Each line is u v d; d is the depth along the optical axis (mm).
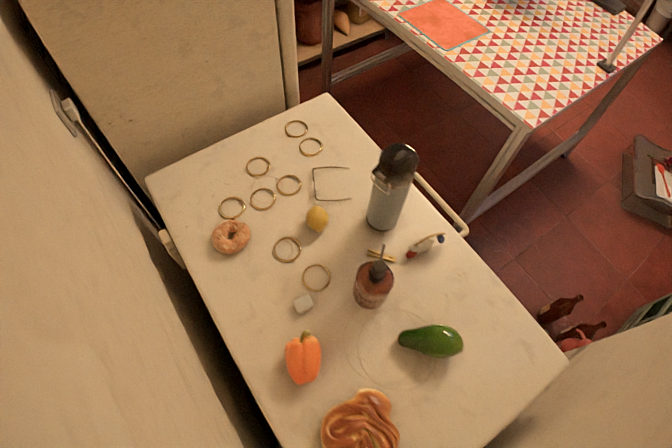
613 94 1706
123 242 752
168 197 969
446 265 888
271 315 823
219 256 890
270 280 863
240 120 1157
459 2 1435
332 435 670
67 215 503
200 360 849
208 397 722
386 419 690
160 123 992
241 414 944
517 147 1201
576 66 1265
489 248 1863
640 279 1784
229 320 816
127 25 746
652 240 1898
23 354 248
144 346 530
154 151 1052
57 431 236
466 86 1256
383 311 832
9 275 283
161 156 1081
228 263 882
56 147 612
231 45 937
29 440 202
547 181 2074
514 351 791
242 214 948
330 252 900
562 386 909
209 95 1017
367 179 1007
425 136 2218
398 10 1390
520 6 1444
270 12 926
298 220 942
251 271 873
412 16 1369
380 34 2698
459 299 848
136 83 862
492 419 723
